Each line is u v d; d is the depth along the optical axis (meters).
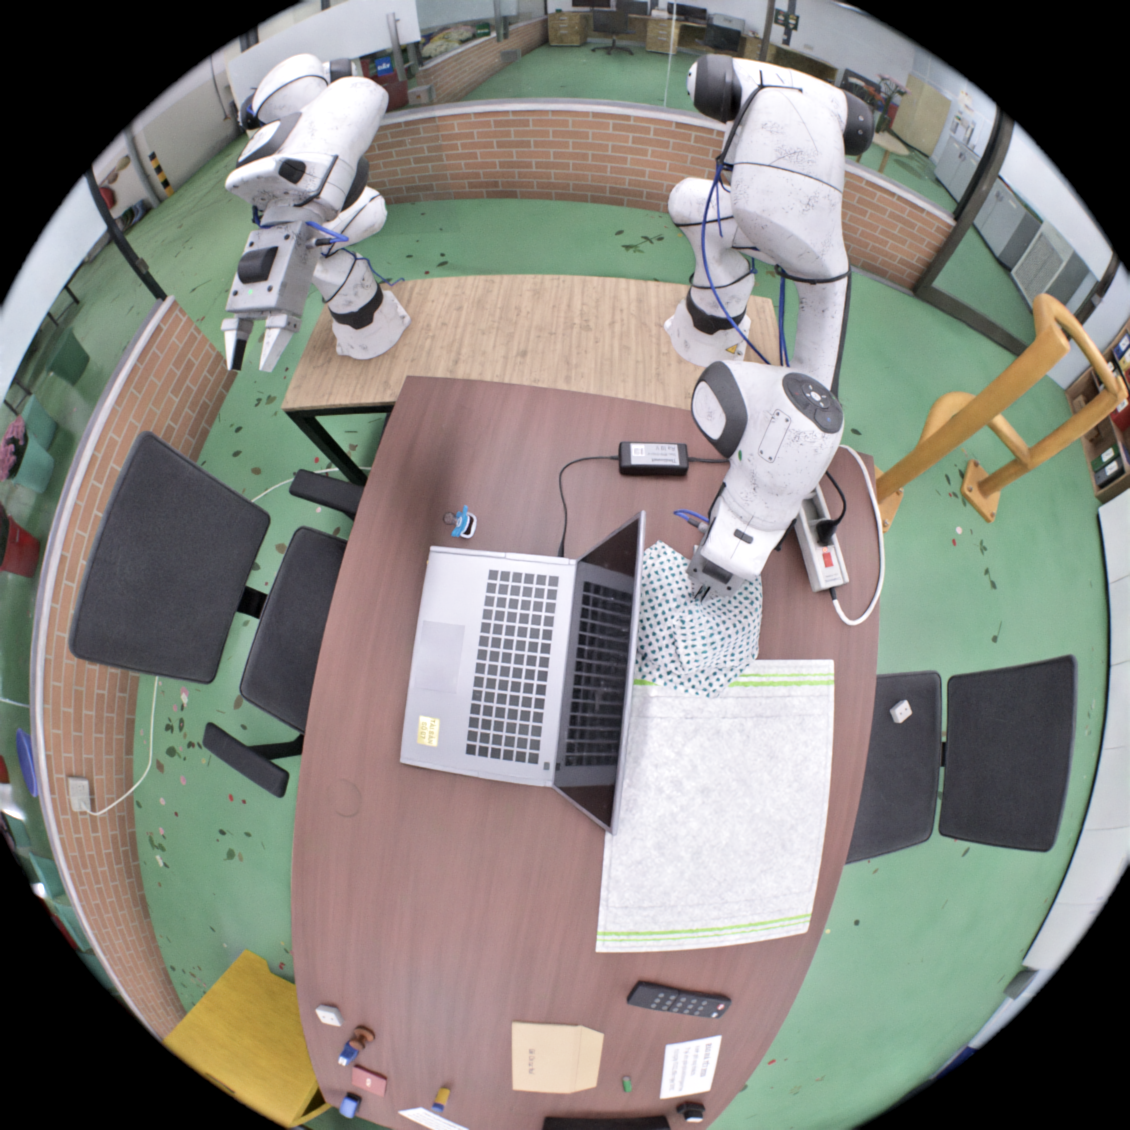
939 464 1.601
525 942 0.565
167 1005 0.686
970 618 1.429
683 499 0.742
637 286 0.974
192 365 1.426
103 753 1.088
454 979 0.542
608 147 1.626
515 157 1.738
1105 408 0.682
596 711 0.509
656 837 0.609
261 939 1.117
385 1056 0.471
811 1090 0.824
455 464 0.760
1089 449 1.675
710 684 0.658
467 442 0.771
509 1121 0.414
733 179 0.323
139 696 1.355
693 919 0.571
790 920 0.561
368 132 0.274
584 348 0.922
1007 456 1.629
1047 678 0.583
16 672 1.314
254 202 0.260
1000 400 0.804
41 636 0.796
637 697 0.663
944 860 1.180
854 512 0.738
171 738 1.319
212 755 1.313
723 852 0.600
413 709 0.644
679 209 0.601
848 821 0.604
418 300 0.972
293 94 0.271
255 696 0.937
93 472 1.023
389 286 0.990
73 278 2.872
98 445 1.019
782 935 0.554
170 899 1.109
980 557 1.494
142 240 2.478
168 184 2.601
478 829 0.615
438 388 0.801
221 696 1.372
